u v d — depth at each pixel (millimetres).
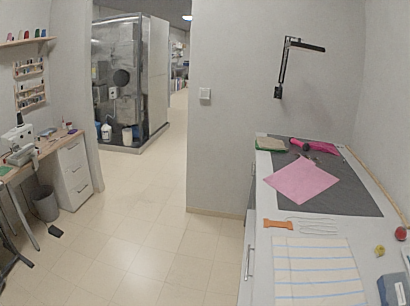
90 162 2186
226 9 1351
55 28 1611
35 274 1218
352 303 414
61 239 1635
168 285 1396
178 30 9118
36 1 1270
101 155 3198
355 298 426
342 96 1430
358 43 1216
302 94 1505
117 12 4511
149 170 2876
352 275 507
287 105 1566
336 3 1125
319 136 1605
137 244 1733
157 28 3174
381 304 369
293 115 1587
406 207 738
